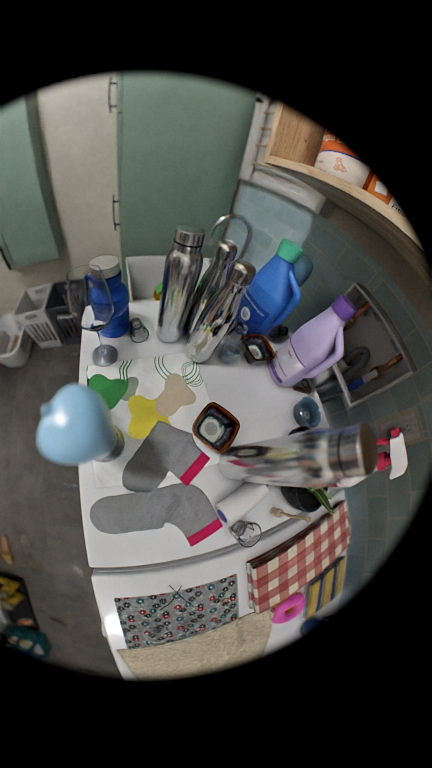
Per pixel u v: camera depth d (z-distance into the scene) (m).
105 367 0.428
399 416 0.175
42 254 0.967
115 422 0.368
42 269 1.251
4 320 1.530
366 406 0.283
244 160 0.409
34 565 0.774
